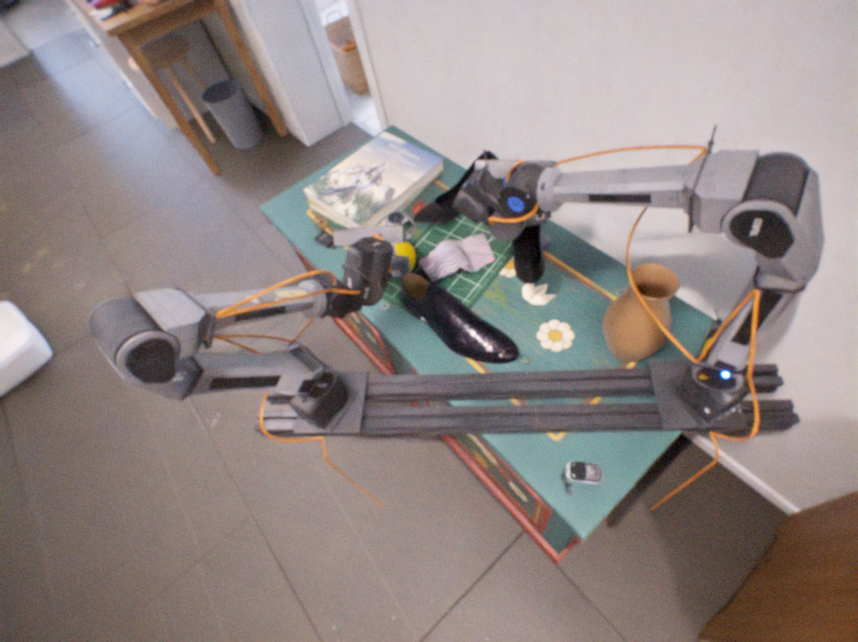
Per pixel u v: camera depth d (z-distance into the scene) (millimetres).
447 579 1215
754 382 751
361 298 707
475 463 1248
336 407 802
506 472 957
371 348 1433
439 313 893
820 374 850
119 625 1265
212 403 1630
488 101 1095
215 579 1296
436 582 1214
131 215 2338
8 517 1494
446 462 1391
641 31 709
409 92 1346
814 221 426
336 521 1339
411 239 1107
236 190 2330
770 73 612
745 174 429
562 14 797
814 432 952
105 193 2486
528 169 580
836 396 854
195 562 1331
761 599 932
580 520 708
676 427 722
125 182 2519
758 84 631
